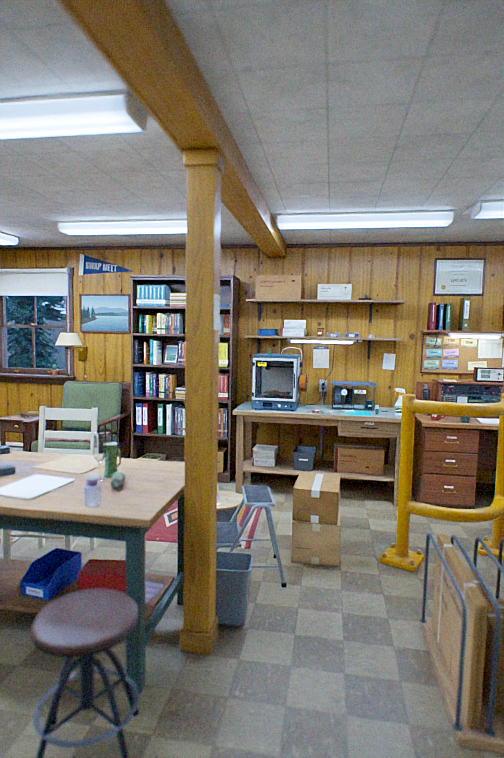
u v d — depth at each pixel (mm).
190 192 1983
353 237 4255
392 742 1705
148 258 4888
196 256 2003
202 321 2023
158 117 1679
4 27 1398
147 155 2385
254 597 2629
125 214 3588
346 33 1395
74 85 1720
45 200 3246
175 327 4610
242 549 3214
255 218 3112
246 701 1882
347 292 4350
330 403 4707
